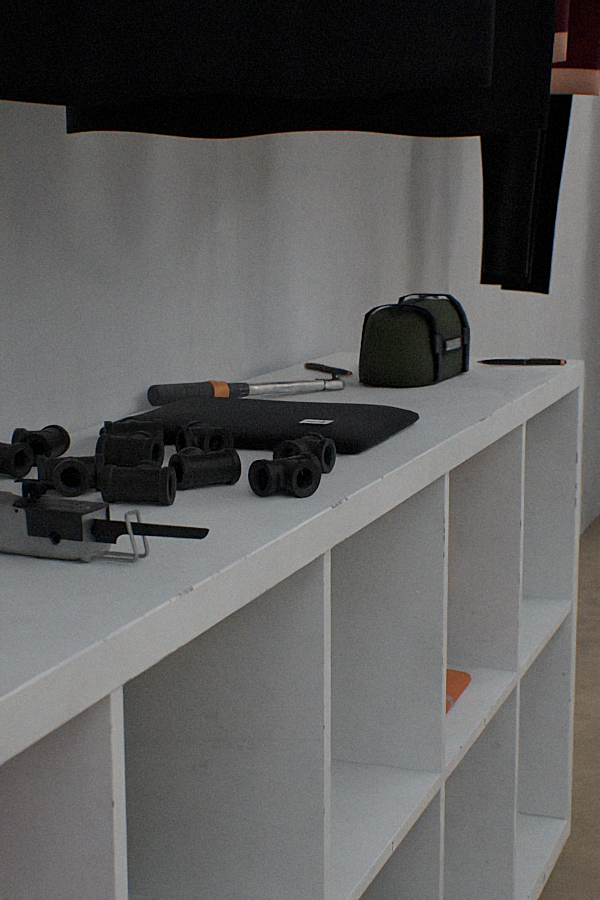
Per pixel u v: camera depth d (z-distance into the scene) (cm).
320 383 192.9
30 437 141.2
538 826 235.0
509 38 124.7
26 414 153.9
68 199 159.3
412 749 163.8
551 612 224.9
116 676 89.0
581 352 446.5
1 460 135.3
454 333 205.3
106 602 94.9
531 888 214.2
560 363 221.3
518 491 193.2
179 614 96.8
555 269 403.2
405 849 166.1
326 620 124.7
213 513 121.0
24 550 106.4
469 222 315.7
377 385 198.5
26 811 92.7
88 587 98.5
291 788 127.9
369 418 157.4
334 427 150.1
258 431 150.8
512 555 194.9
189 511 121.8
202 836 131.8
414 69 108.4
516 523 194.0
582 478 460.5
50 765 91.5
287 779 127.9
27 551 106.3
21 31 117.9
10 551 107.1
